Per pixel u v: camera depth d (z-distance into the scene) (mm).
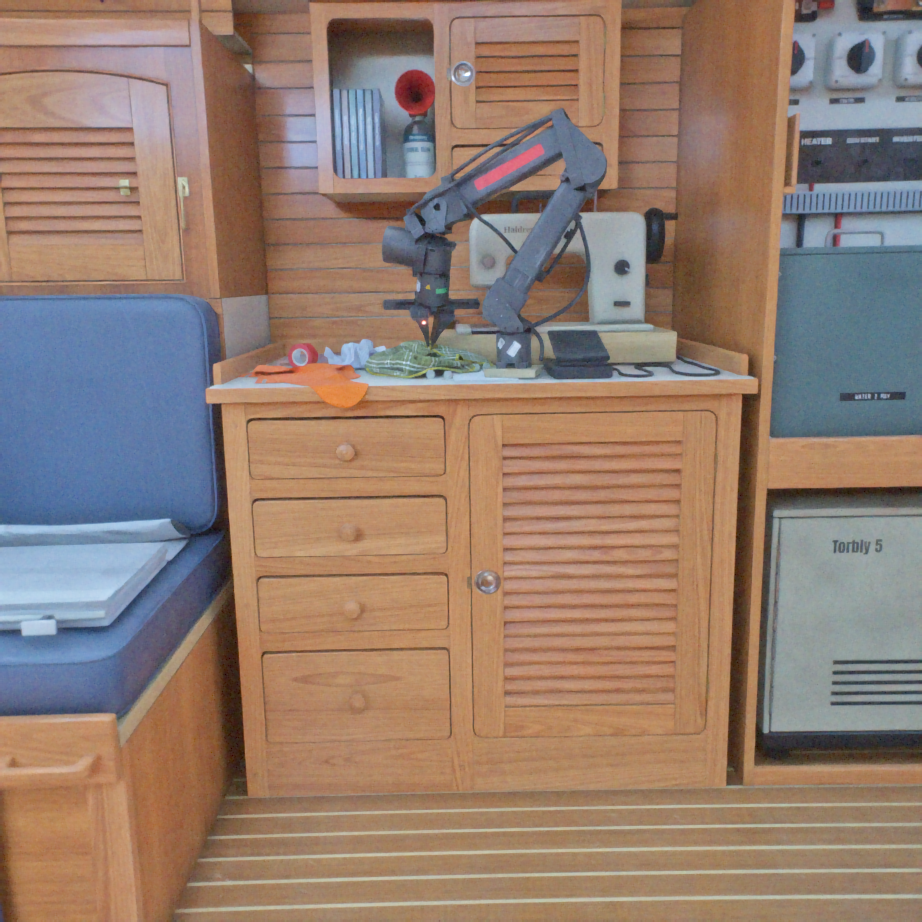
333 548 1506
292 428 1465
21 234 1601
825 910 1296
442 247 1483
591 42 1730
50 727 1090
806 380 1494
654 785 1600
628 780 1598
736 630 1617
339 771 1587
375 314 2042
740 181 1552
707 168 1749
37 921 1161
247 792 1609
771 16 1398
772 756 1693
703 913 1291
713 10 1700
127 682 1146
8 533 1458
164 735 1273
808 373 1492
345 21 1837
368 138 1793
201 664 1458
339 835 1480
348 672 1551
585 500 1499
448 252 1490
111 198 1585
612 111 1754
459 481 1486
